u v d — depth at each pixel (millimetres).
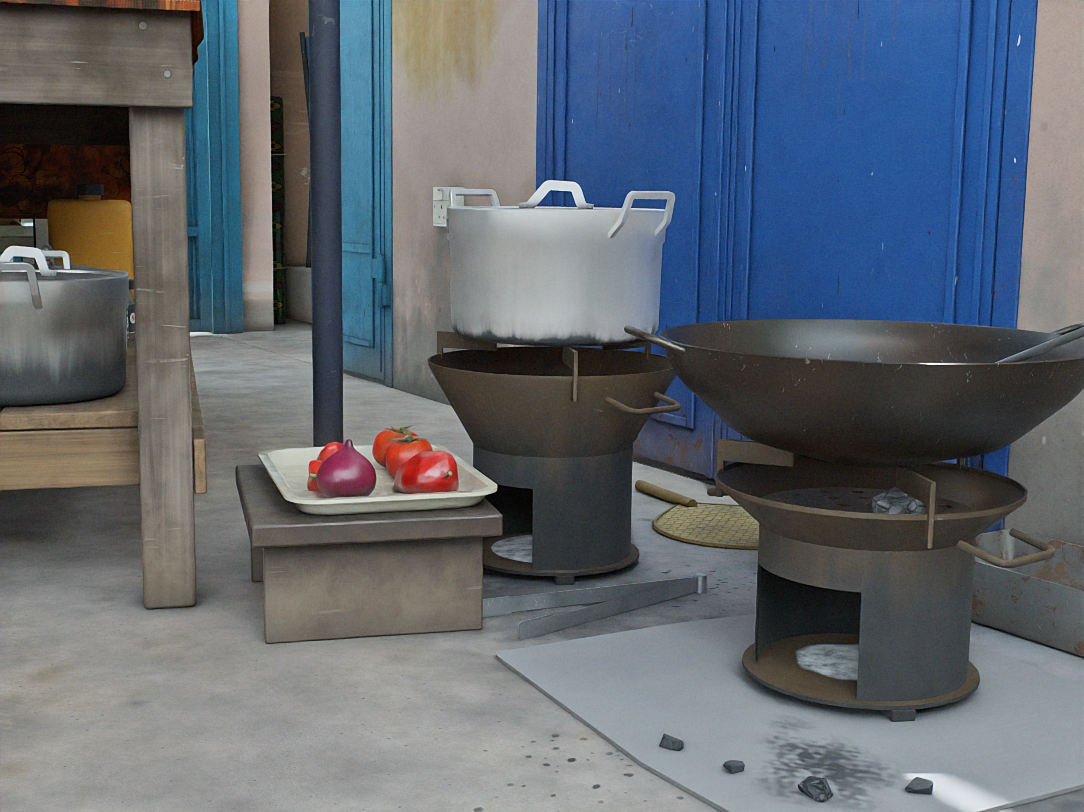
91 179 3177
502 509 1974
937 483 1504
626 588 1726
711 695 1392
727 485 1445
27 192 3144
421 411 3173
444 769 1218
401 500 1546
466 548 1585
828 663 1434
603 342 1746
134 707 1352
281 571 1535
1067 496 1783
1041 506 1819
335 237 2236
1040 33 1773
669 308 2489
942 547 1325
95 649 1519
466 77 3094
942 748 1267
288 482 1685
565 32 2716
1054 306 1781
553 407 1728
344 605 1559
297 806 1141
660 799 1164
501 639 1572
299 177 5398
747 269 2287
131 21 1536
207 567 1852
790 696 1392
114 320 1768
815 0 2116
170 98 1558
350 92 3635
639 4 2507
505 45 2937
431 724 1320
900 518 1265
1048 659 1530
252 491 1653
